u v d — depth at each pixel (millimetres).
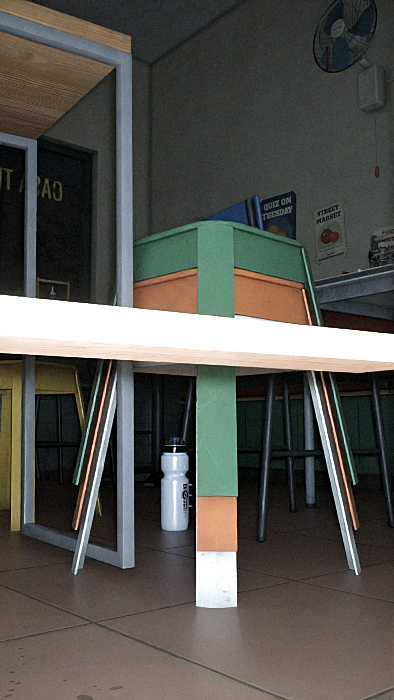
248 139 4343
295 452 1684
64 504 2408
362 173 3638
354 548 1257
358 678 723
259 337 379
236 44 4499
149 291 1261
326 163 3834
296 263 1296
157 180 5072
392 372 3149
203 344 360
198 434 1066
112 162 4943
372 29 3657
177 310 1195
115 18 4662
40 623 931
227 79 4543
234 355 396
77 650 817
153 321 345
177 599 1061
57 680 719
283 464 3298
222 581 1022
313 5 3998
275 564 1333
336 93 3816
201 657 791
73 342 335
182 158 4858
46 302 318
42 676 731
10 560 1379
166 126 5035
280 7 4208
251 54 4379
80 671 746
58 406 3261
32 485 1615
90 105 4867
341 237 3712
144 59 5179
